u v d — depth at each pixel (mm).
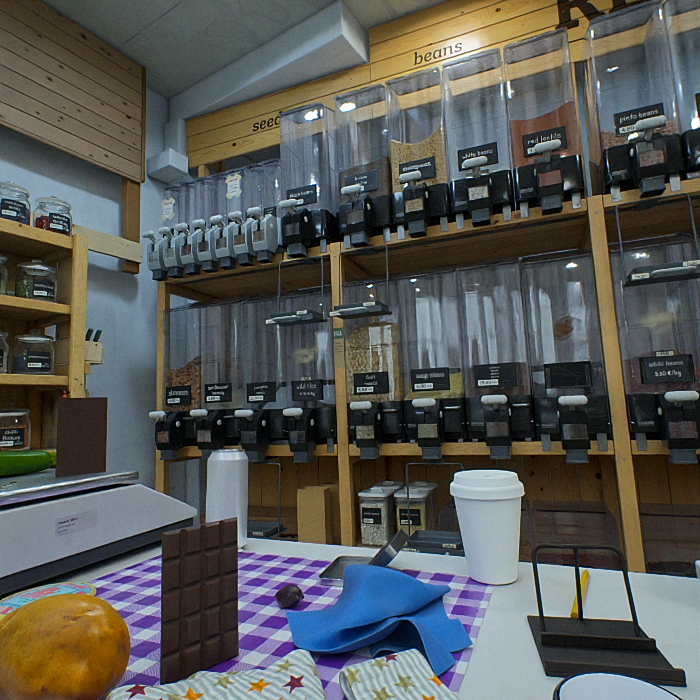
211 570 420
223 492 752
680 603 504
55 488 648
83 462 750
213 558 423
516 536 579
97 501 697
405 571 630
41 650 351
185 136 2562
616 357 1450
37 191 2008
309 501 1809
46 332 1979
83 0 2009
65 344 1831
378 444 1602
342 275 1828
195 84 2530
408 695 345
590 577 586
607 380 1452
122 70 2280
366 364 1718
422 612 501
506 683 373
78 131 2062
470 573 593
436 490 2055
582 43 1851
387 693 347
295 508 2259
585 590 547
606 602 513
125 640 377
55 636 357
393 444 1677
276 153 2936
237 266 2000
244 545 764
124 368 2257
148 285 2415
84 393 1763
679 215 1636
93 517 688
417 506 1715
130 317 2311
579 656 400
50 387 1797
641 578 577
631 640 407
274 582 611
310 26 2129
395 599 486
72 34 2087
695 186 1422
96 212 2220
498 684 372
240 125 2421
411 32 2127
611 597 525
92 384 2120
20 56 1895
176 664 391
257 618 507
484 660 407
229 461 762
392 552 575
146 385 2347
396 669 368
